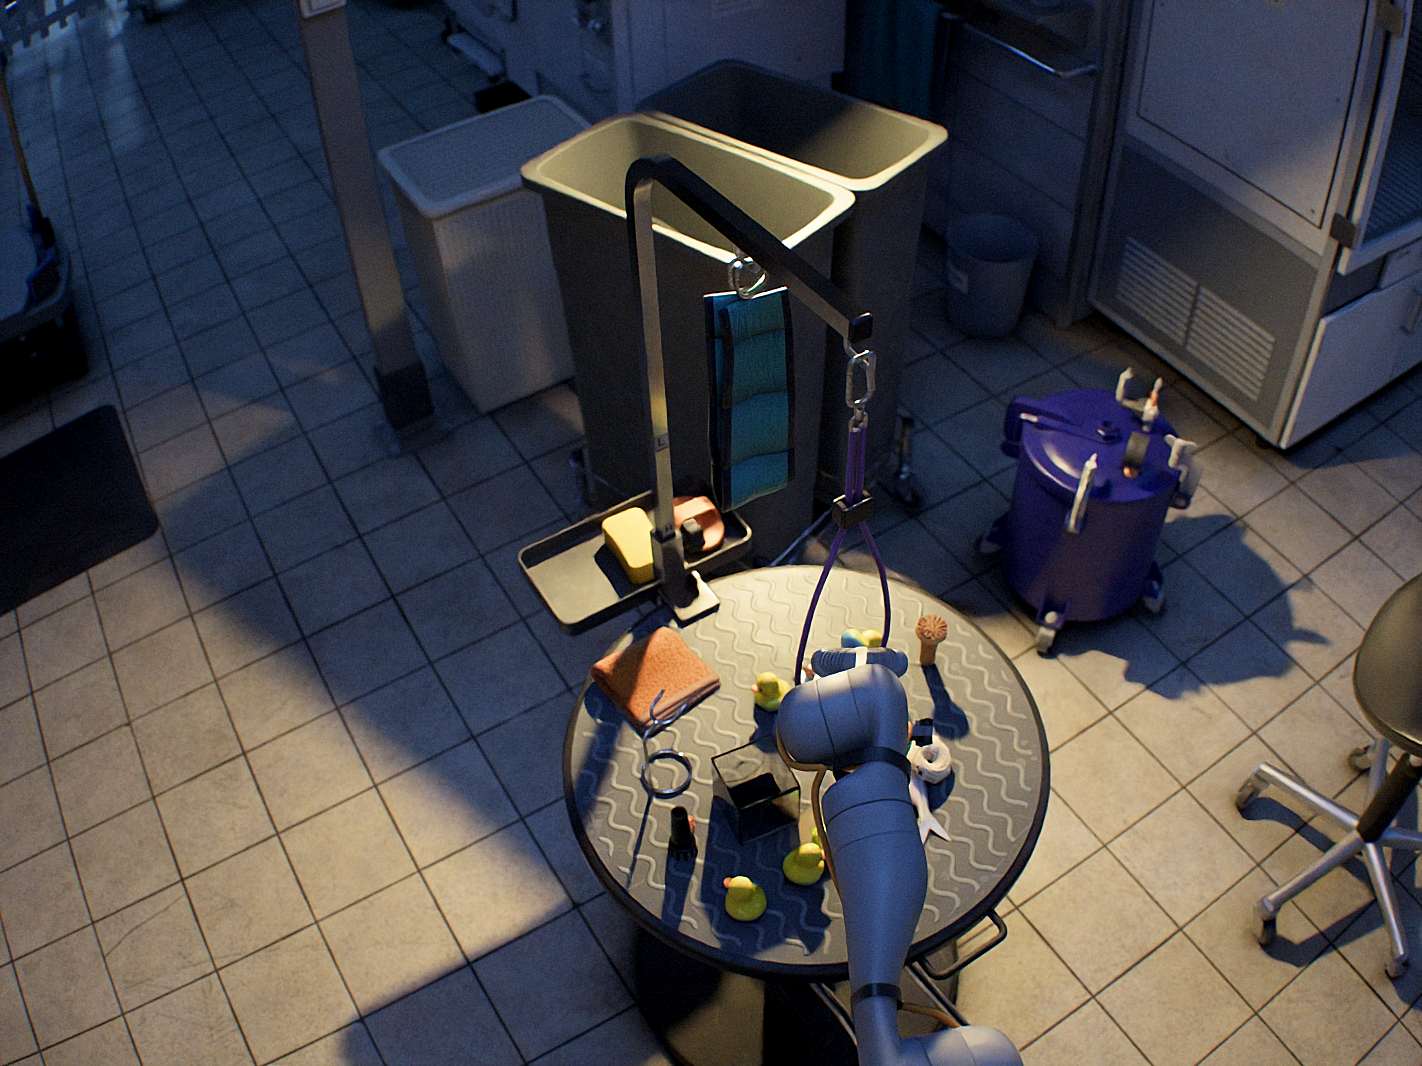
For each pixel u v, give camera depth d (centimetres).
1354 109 203.8
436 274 264.0
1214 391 274.5
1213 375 273.0
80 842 208.8
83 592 252.6
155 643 242.3
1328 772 213.1
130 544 262.0
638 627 162.3
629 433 224.4
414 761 222.1
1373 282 243.0
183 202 369.3
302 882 204.6
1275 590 244.3
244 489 273.3
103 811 213.8
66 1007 184.8
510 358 282.0
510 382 286.9
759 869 137.7
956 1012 161.8
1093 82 257.0
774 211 199.1
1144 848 205.2
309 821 213.2
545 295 275.0
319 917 200.0
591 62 295.9
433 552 257.9
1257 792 206.0
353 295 324.6
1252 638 235.9
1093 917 196.8
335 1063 181.6
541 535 260.5
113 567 257.6
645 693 153.8
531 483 271.4
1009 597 245.3
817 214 192.6
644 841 140.5
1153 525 217.8
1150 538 220.6
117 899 200.8
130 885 203.0
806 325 196.1
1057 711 226.0
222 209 363.5
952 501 264.2
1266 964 187.9
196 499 271.7
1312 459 271.3
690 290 186.7
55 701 231.8
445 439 282.3
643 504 184.7
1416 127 268.9
